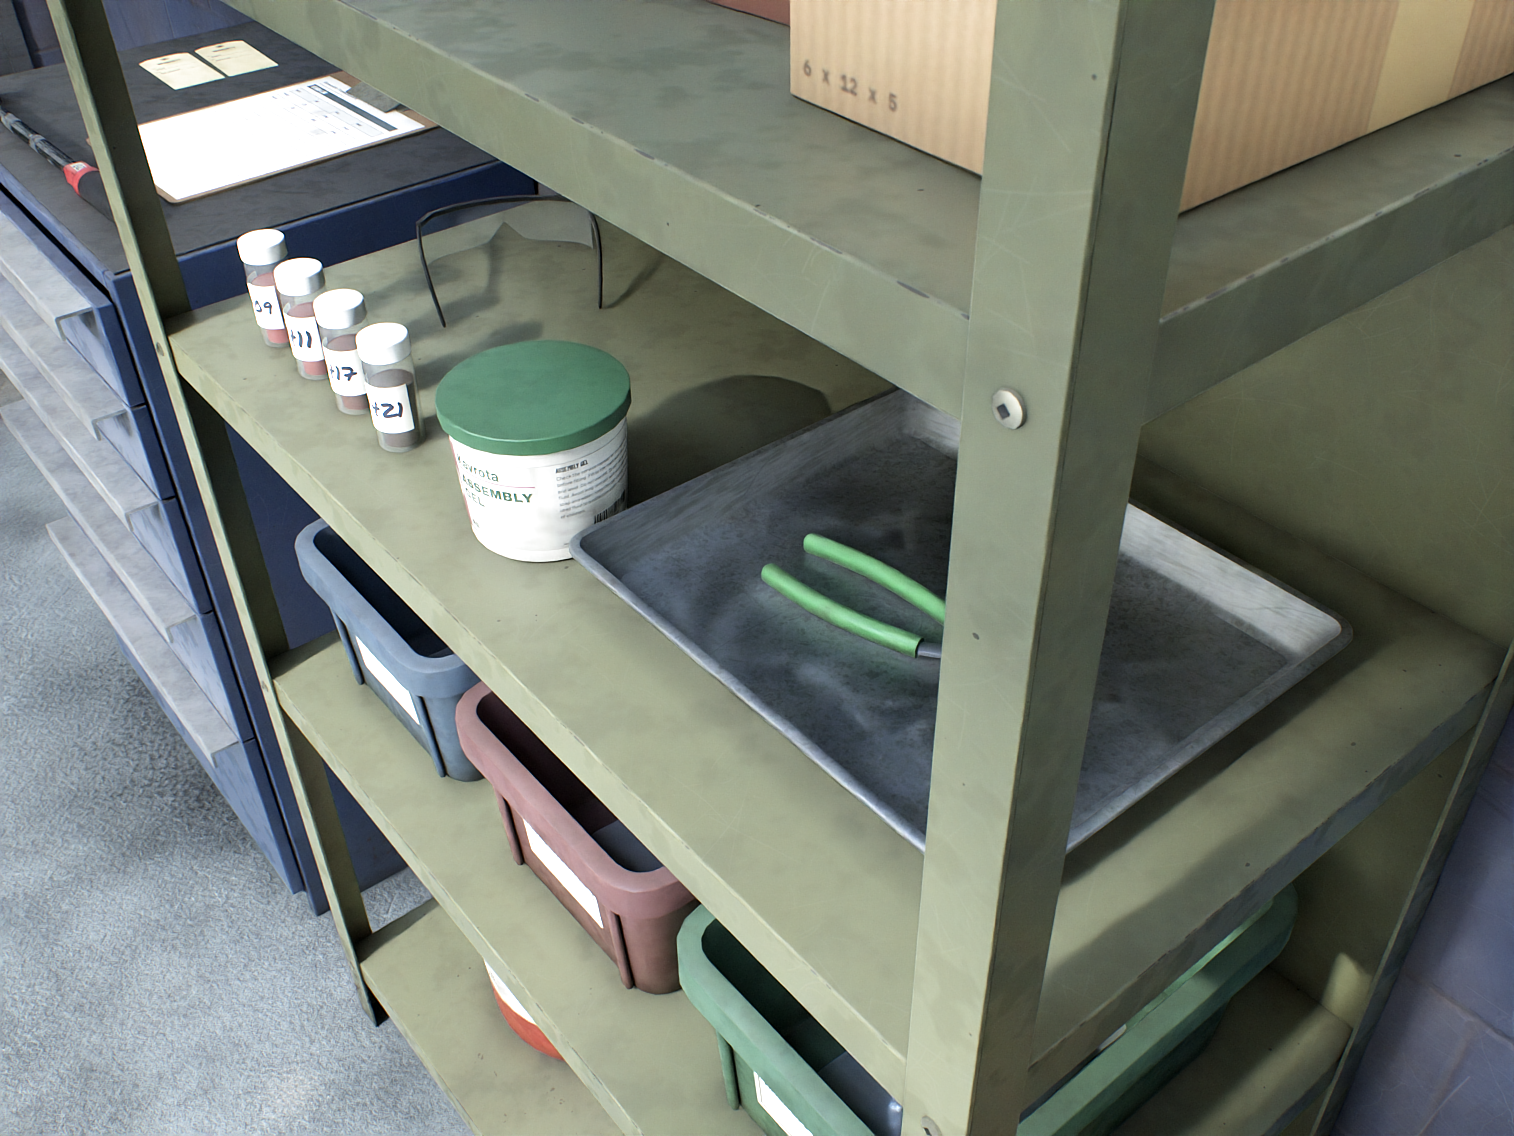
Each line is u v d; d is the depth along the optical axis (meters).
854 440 0.980
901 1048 0.622
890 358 0.429
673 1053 1.041
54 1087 1.650
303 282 1.028
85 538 1.957
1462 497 0.806
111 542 1.631
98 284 1.534
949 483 0.955
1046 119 0.339
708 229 0.477
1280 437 0.888
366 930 1.664
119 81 1.053
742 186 0.466
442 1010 1.585
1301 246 0.426
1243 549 0.899
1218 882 0.692
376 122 1.556
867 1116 0.996
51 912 1.849
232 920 1.835
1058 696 0.452
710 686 0.806
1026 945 0.534
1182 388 0.417
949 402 0.415
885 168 0.476
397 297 1.183
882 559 0.891
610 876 0.967
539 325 1.142
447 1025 1.570
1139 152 0.341
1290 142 0.462
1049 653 0.434
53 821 1.973
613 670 0.818
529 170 0.558
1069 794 0.493
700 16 0.606
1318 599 0.859
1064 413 0.375
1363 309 0.807
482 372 0.891
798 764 0.757
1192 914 0.677
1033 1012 0.572
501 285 1.197
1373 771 0.748
